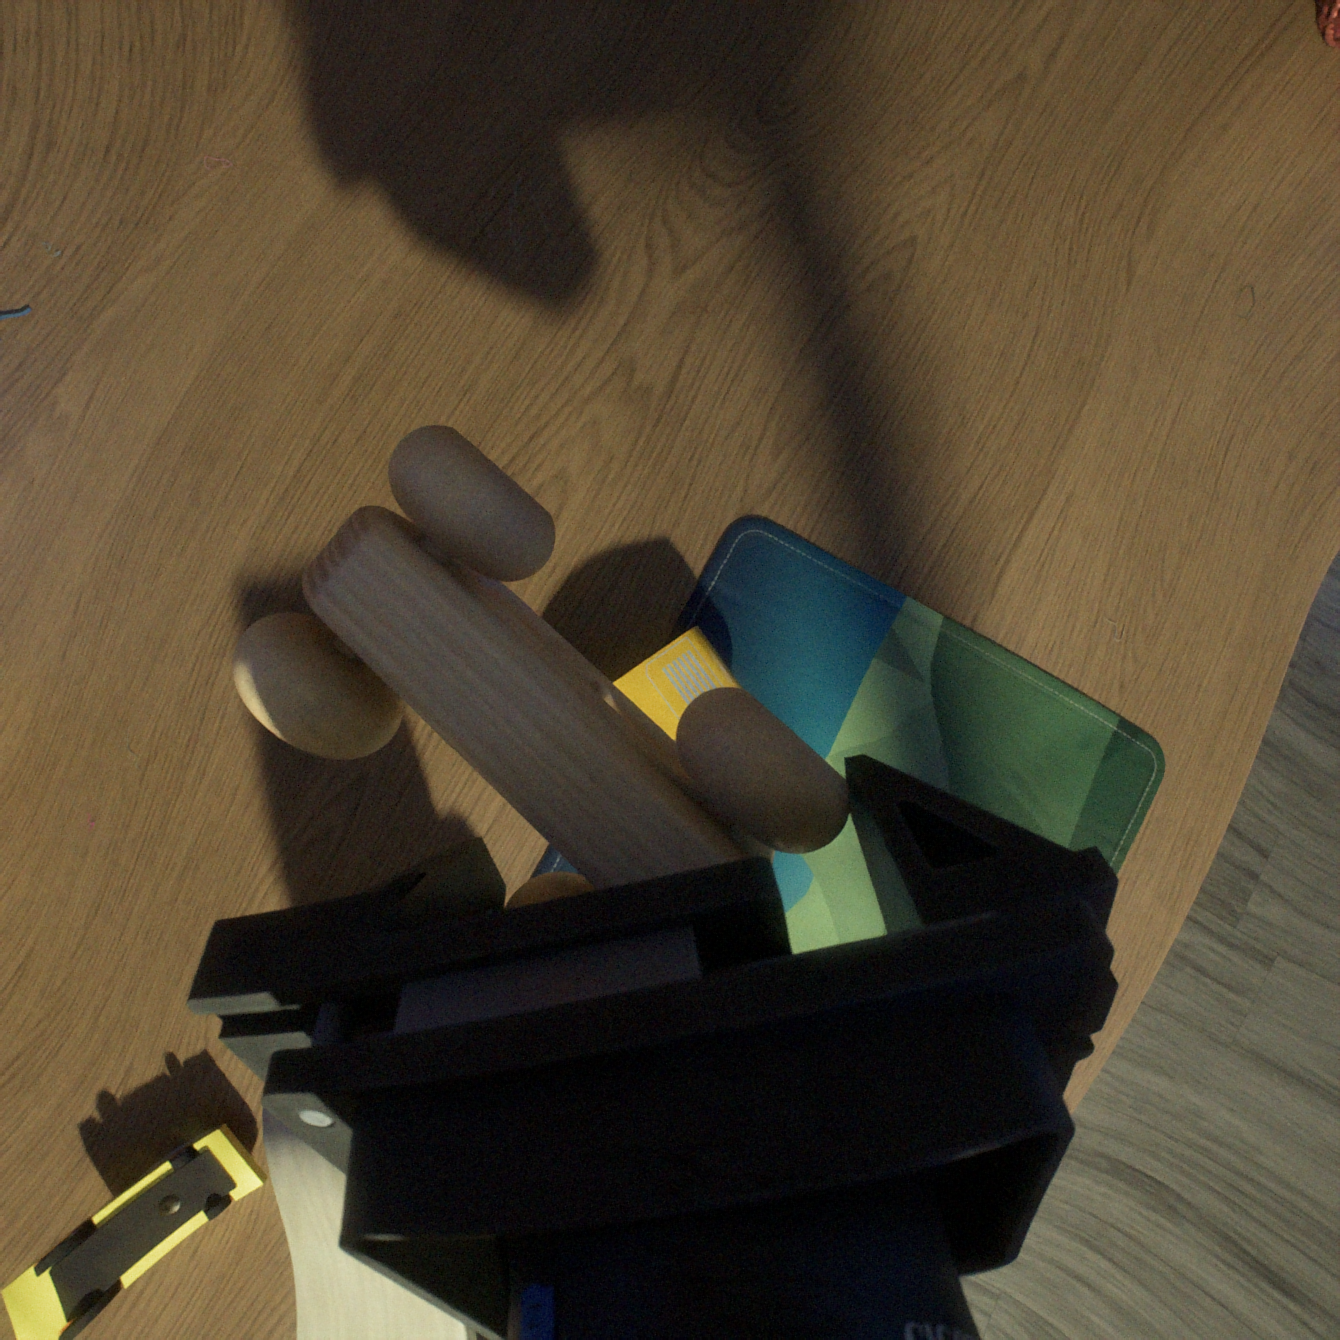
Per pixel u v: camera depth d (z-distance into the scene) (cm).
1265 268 34.6
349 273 33.5
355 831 32.9
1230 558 34.2
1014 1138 7.0
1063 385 34.2
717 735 14.0
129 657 32.9
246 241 33.4
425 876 13.9
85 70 33.4
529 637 17.0
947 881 12.3
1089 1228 109.0
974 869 12.4
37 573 32.8
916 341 34.0
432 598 15.7
